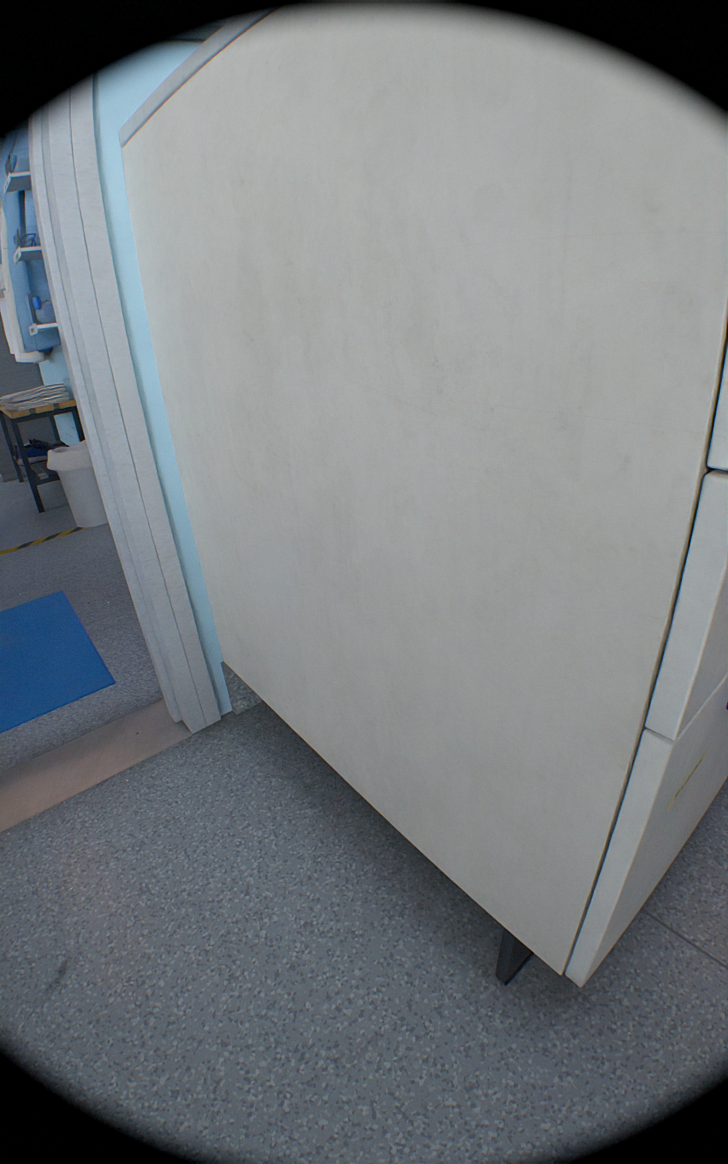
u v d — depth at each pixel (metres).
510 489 0.303
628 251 0.206
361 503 0.423
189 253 0.503
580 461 0.262
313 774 0.818
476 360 0.289
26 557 1.724
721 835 0.663
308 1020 0.506
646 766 0.294
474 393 0.298
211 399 0.578
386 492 0.393
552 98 0.199
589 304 0.228
